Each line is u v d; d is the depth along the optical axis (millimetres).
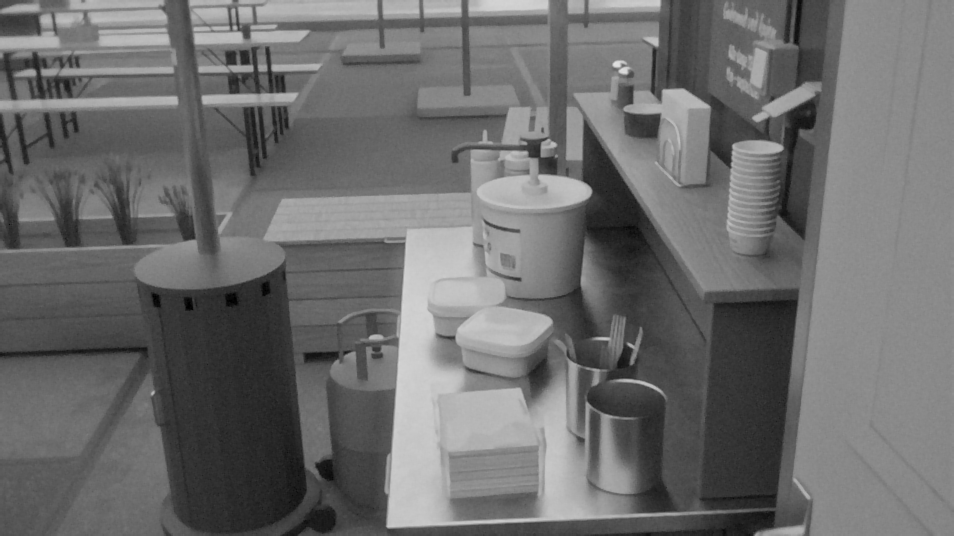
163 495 3000
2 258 3742
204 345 2516
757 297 1201
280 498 2766
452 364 1732
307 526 2839
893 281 835
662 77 2247
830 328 967
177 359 2545
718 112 1867
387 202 3984
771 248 1325
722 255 1305
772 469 1329
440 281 1909
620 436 1322
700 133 1562
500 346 1649
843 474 960
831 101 931
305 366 3781
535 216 1912
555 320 1895
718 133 1880
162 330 2532
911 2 783
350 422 2732
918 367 806
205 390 2565
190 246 2682
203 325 2496
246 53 9467
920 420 809
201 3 8551
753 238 1272
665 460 1433
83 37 6517
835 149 932
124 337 3882
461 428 1382
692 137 1563
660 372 1687
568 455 1451
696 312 1855
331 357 3847
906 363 824
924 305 791
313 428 3349
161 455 3211
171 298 2477
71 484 3066
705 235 1379
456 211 3856
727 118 1828
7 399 3589
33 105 6148
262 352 2595
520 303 1975
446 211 3859
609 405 1421
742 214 1268
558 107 3925
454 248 2278
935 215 768
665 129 1677
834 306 955
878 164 857
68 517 2906
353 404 2705
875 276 867
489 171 2222
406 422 1550
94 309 3833
